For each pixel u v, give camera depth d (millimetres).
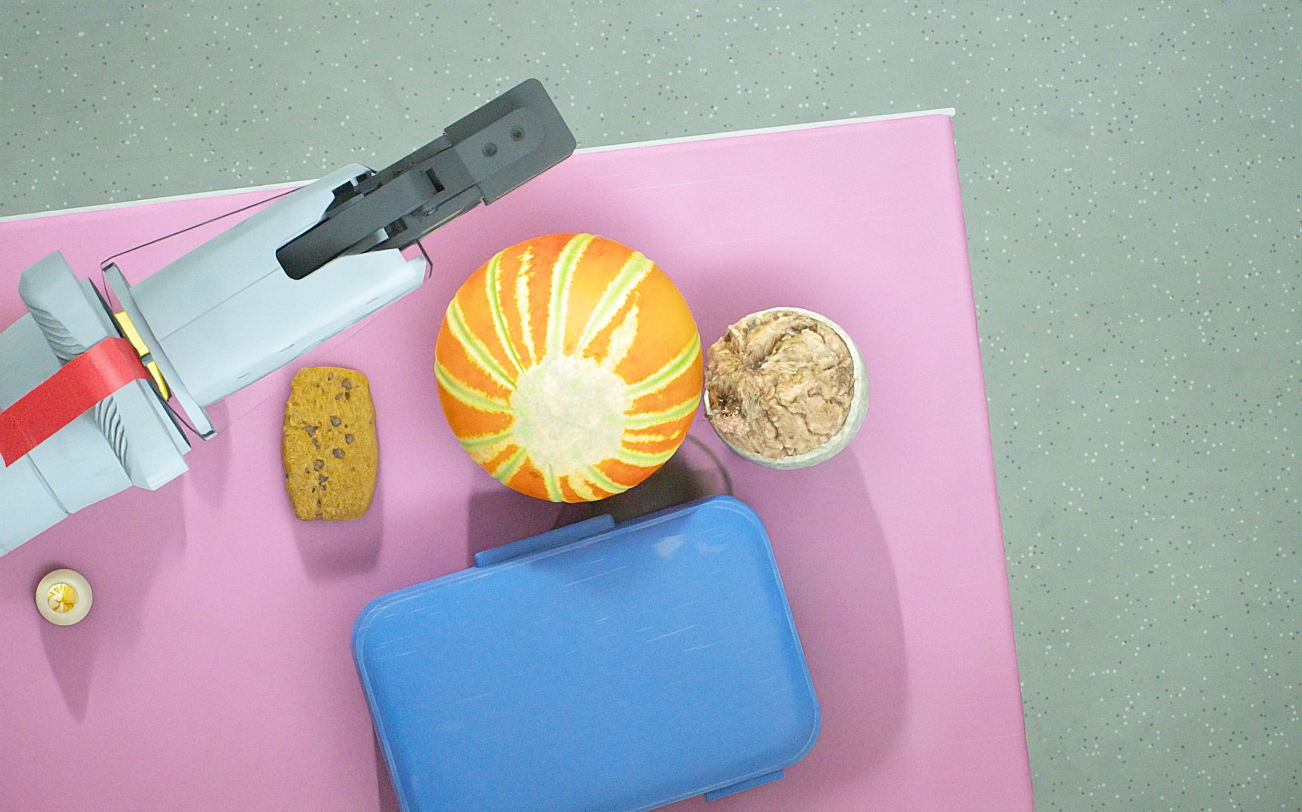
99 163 2487
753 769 1699
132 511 1750
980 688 1780
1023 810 1780
